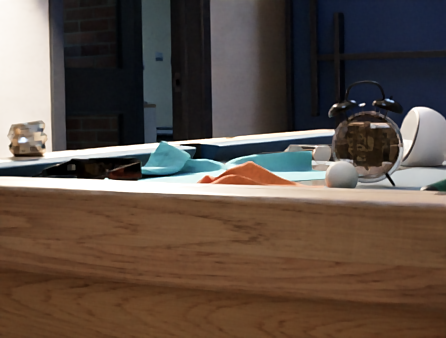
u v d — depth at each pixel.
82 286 1.108
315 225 0.914
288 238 0.929
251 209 0.948
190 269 0.989
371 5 4.212
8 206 1.111
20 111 3.209
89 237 1.053
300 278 0.925
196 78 4.206
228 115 4.410
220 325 1.016
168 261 1.002
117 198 1.030
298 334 0.970
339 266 0.904
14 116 3.184
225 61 4.379
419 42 4.112
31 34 3.248
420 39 4.109
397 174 1.689
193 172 1.773
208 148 2.124
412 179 1.580
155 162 1.748
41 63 3.296
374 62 4.223
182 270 0.994
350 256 0.898
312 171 1.748
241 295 1.001
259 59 4.659
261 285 0.948
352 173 1.336
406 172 1.730
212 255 0.974
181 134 4.264
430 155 1.841
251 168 1.416
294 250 0.927
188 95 4.233
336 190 0.980
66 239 1.070
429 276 0.859
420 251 0.862
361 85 4.262
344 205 0.898
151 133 6.209
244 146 2.213
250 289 0.955
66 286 1.120
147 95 10.226
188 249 0.988
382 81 4.211
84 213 1.054
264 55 4.702
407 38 4.139
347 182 1.332
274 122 4.805
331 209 0.904
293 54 4.420
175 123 4.277
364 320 0.932
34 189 1.091
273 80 4.788
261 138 2.361
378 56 4.153
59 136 3.365
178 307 1.042
